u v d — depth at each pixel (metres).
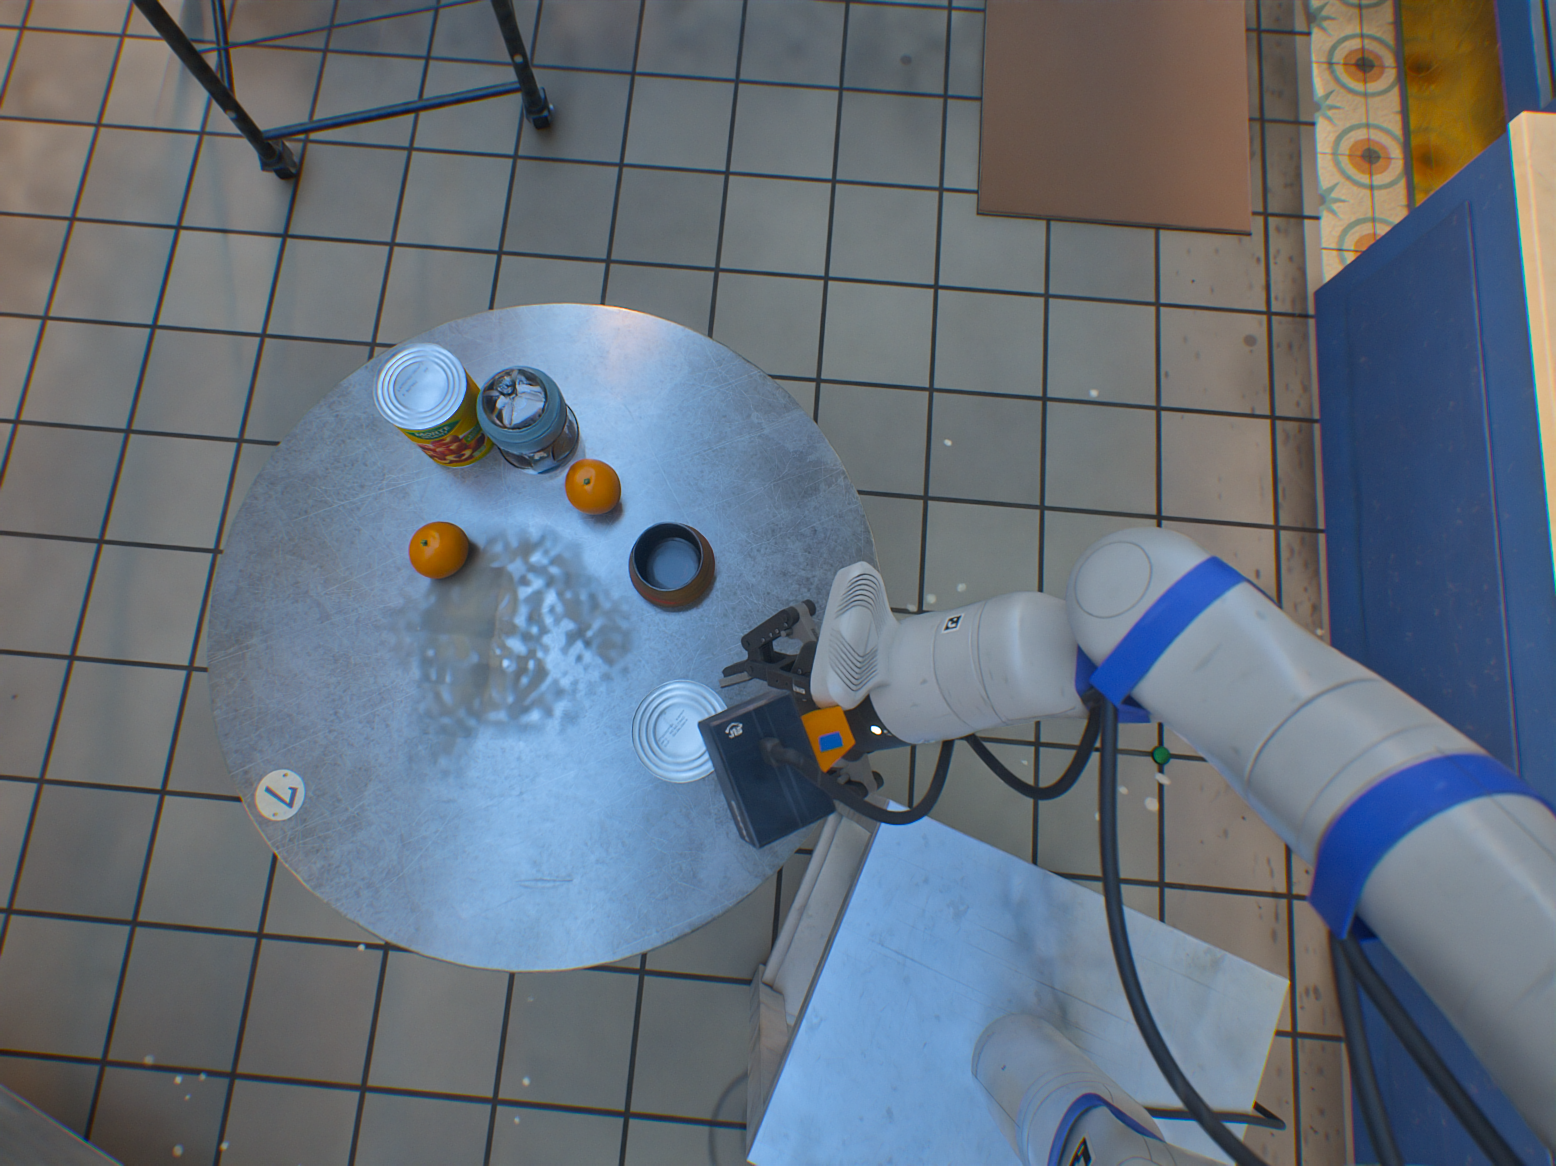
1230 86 1.740
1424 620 1.296
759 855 0.767
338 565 0.822
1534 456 1.138
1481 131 1.513
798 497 0.834
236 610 0.814
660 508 0.832
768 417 0.850
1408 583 1.335
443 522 0.791
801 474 0.838
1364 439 1.465
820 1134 0.798
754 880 0.763
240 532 0.829
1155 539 0.404
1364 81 1.754
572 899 0.760
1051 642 0.470
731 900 0.759
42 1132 1.211
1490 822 0.280
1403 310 1.397
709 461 0.841
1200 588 0.381
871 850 0.849
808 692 0.596
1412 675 1.311
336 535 0.828
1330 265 1.671
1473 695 1.195
